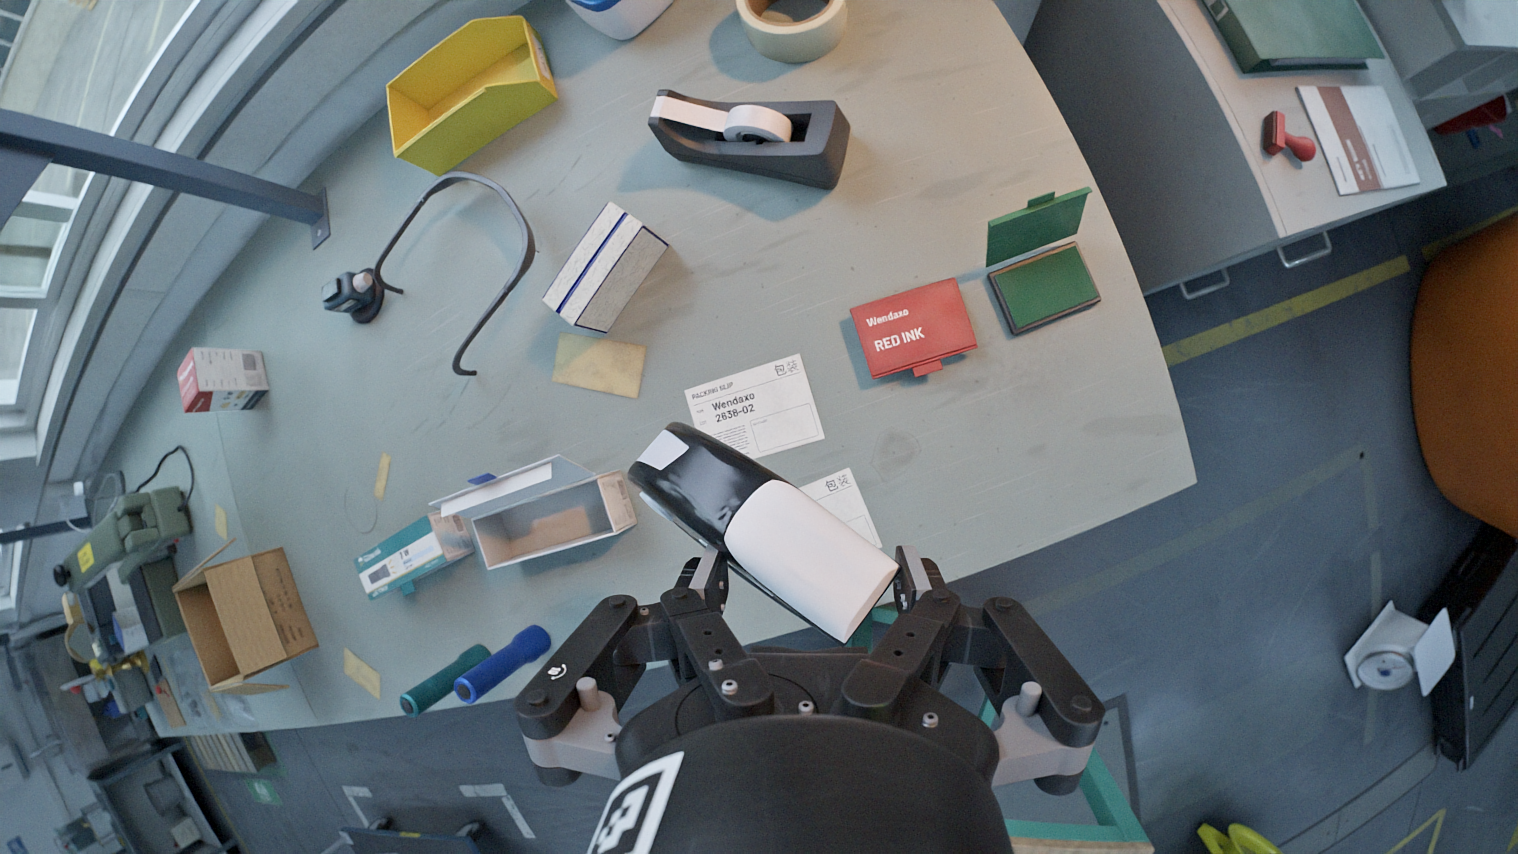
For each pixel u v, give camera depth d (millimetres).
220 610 457
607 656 138
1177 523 1146
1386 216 931
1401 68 354
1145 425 416
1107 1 510
